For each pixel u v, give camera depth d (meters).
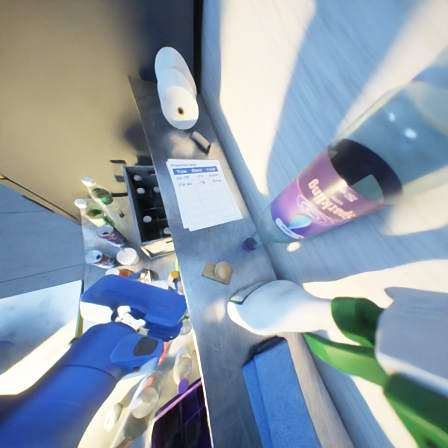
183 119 0.425
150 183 0.797
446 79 0.142
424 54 0.149
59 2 0.390
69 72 0.459
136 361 0.232
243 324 0.220
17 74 0.454
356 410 0.275
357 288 0.217
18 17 0.399
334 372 0.291
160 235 0.747
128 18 0.414
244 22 0.318
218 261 0.326
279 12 0.252
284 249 0.332
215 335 0.272
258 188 0.371
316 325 0.147
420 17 0.151
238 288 0.317
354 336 0.114
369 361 0.085
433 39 0.146
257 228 0.412
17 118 0.521
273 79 0.274
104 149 0.641
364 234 0.195
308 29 0.219
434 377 0.066
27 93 0.481
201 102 0.527
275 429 0.239
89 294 0.284
